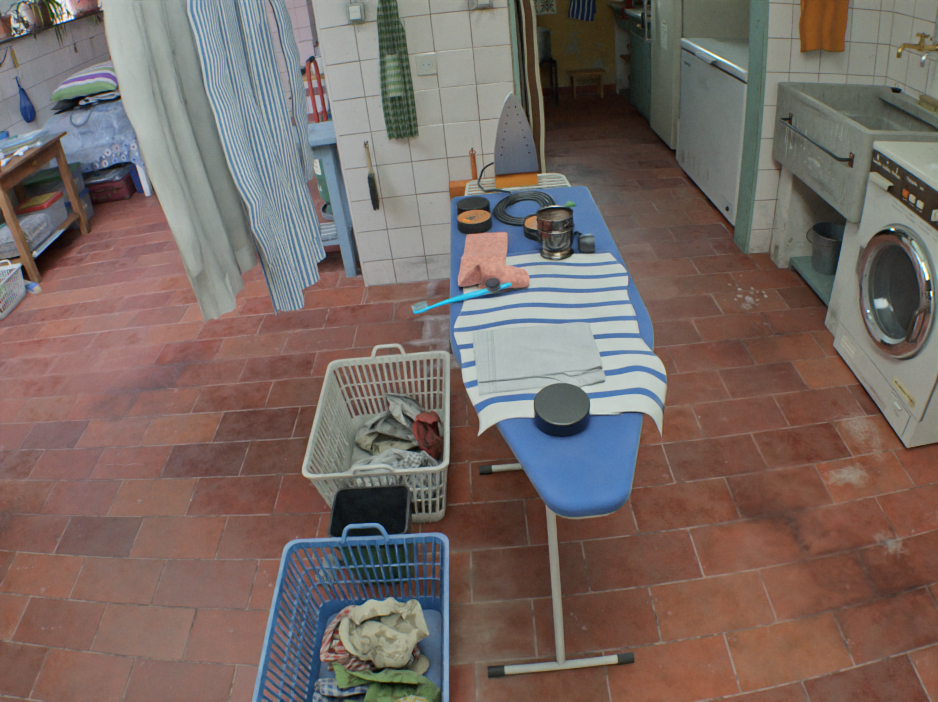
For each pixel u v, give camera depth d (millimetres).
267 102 1059
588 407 839
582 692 1360
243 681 1441
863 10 2287
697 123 3467
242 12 952
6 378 2707
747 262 2912
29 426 2378
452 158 2706
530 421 871
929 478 1706
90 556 1796
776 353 2323
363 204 2817
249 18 973
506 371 954
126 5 772
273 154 1048
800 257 2791
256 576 1720
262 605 1636
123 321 3035
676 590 1559
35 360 2817
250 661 1490
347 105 2563
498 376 946
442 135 2647
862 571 1495
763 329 2459
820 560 1554
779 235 2788
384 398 2158
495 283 1124
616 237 3234
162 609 1629
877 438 1887
